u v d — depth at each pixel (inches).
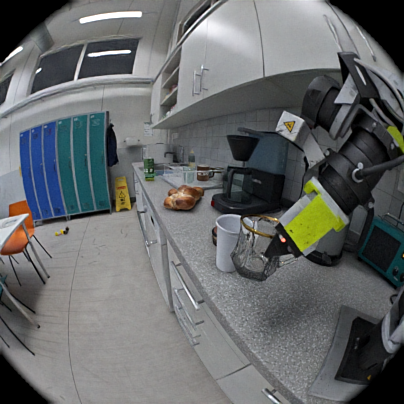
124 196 105.27
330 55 4.93
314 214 2.97
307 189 5.33
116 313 36.16
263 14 7.02
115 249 65.56
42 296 29.69
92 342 24.18
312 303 8.43
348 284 9.01
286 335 6.51
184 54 30.45
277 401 2.94
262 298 9.75
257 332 7.15
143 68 80.20
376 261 8.73
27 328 14.01
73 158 71.94
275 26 7.46
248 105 27.80
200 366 24.32
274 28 7.83
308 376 3.10
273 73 12.16
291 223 3.49
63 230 72.47
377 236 9.05
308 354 4.64
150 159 49.69
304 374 3.37
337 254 11.86
